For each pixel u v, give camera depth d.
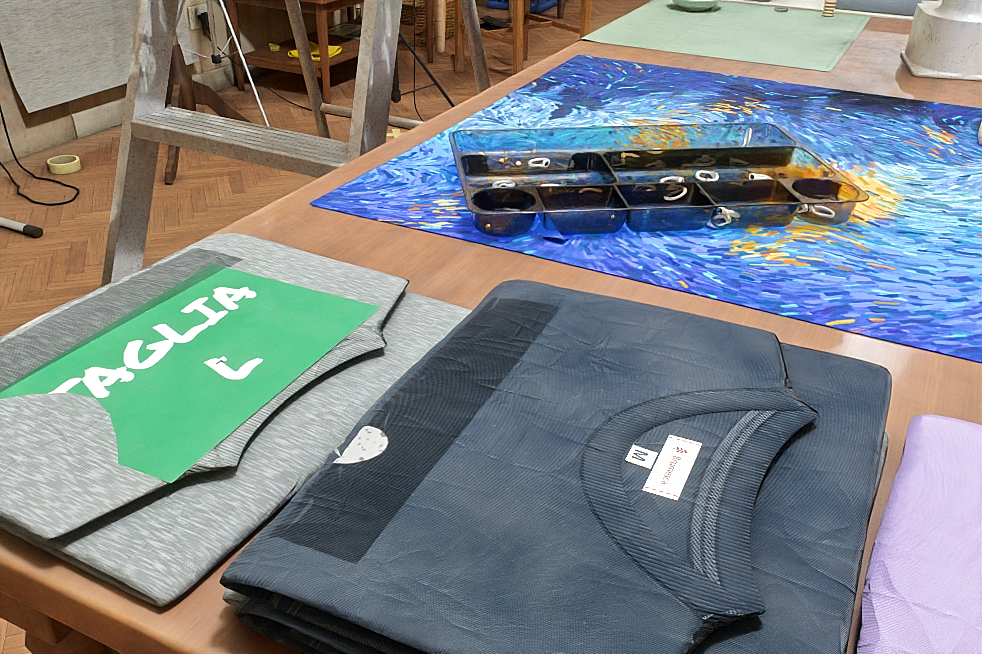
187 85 2.981
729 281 0.719
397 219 0.812
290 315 0.627
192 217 2.649
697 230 0.803
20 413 0.525
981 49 1.229
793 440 0.474
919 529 0.434
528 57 4.341
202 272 0.680
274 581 0.390
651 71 1.265
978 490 0.457
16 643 1.330
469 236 0.783
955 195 0.882
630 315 0.569
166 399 0.538
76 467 0.484
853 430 0.481
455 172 0.915
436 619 0.369
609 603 0.375
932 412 0.571
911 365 0.618
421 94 3.777
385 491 0.435
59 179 2.881
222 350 0.586
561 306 0.580
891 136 1.036
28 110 2.938
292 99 3.678
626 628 0.364
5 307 2.174
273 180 2.914
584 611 0.371
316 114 1.648
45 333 0.602
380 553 0.401
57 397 0.539
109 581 0.435
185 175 2.935
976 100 1.167
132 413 0.526
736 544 0.402
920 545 0.424
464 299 0.687
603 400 0.493
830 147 1.000
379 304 0.644
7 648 1.322
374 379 0.576
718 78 1.239
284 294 0.653
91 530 0.455
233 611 0.423
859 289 0.711
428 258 0.747
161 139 1.263
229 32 3.754
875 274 0.734
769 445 0.459
